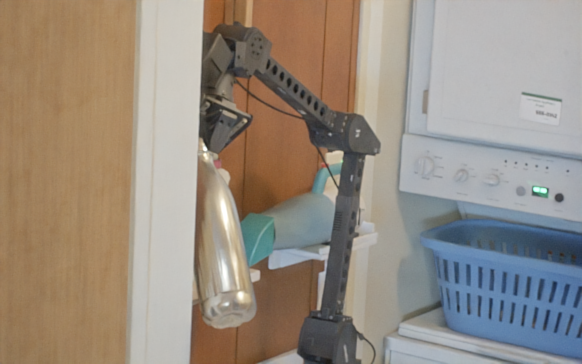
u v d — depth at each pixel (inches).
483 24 127.00
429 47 131.96
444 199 143.24
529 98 125.46
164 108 83.51
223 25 98.99
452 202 144.60
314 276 127.09
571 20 122.62
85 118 76.02
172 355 87.30
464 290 132.49
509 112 126.68
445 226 138.01
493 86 127.20
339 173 122.28
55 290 76.07
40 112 73.38
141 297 83.57
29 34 72.02
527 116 125.76
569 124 123.83
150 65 81.35
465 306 132.91
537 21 124.27
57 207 75.31
